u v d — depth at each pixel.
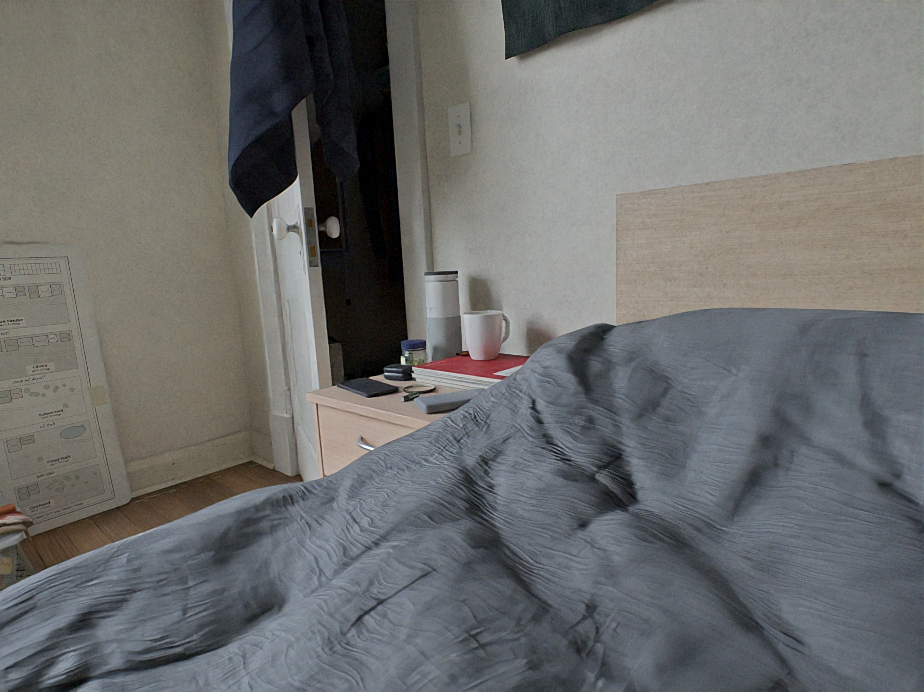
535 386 0.529
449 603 0.285
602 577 0.298
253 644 0.302
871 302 0.773
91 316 1.870
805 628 0.252
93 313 1.874
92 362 1.876
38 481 1.744
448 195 1.361
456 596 0.290
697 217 0.915
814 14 0.808
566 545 0.340
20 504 1.704
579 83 1.078
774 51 0.849
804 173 0.803
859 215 0.767
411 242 1.451
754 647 0.239
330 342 1.619
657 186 1.005
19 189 1.716
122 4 1.880
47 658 0.289
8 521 1.404
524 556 0.338
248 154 1.235
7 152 1.688
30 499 1.724
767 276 0.857
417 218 1.422
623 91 1.021
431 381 1.139
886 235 0.750
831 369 0.390
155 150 1.989
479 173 1.284
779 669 0.228
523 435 0.493
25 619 0.316
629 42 0.999
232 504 0.448
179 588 0.348
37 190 1.749
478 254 1.324
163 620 0.323
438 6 1.289
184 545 0.384
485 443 0.497
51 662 0.287
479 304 1.347
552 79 1.117
